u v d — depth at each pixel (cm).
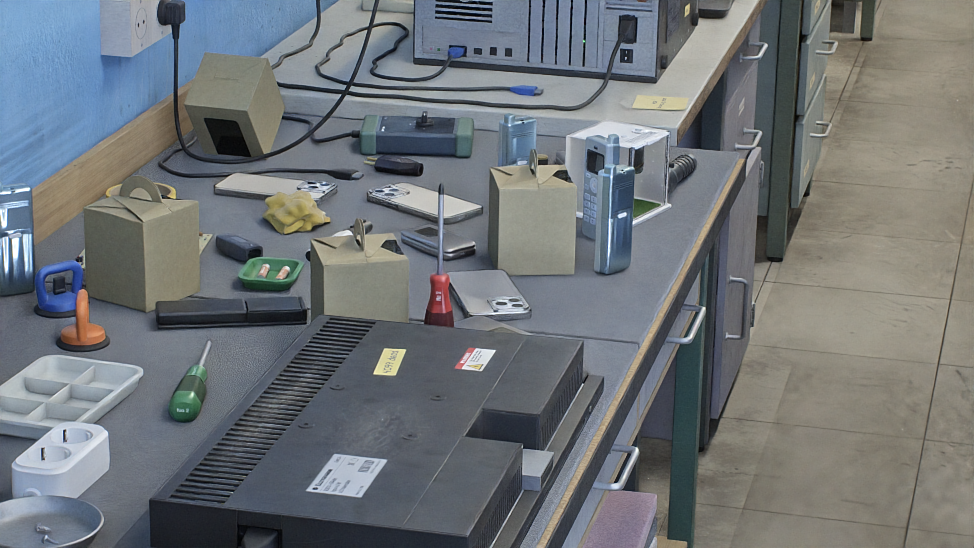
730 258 440.2
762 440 449.6
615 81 368.7
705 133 424.1
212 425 243.5
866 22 748.6
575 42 368.8
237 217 307.8
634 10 365.9
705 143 424.7
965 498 427.1
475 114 351.7
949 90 695.7
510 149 306.2
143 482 230.0
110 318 272.0
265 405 231.4
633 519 343.4
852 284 533.9
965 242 564.0
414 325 252.8
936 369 486.3
